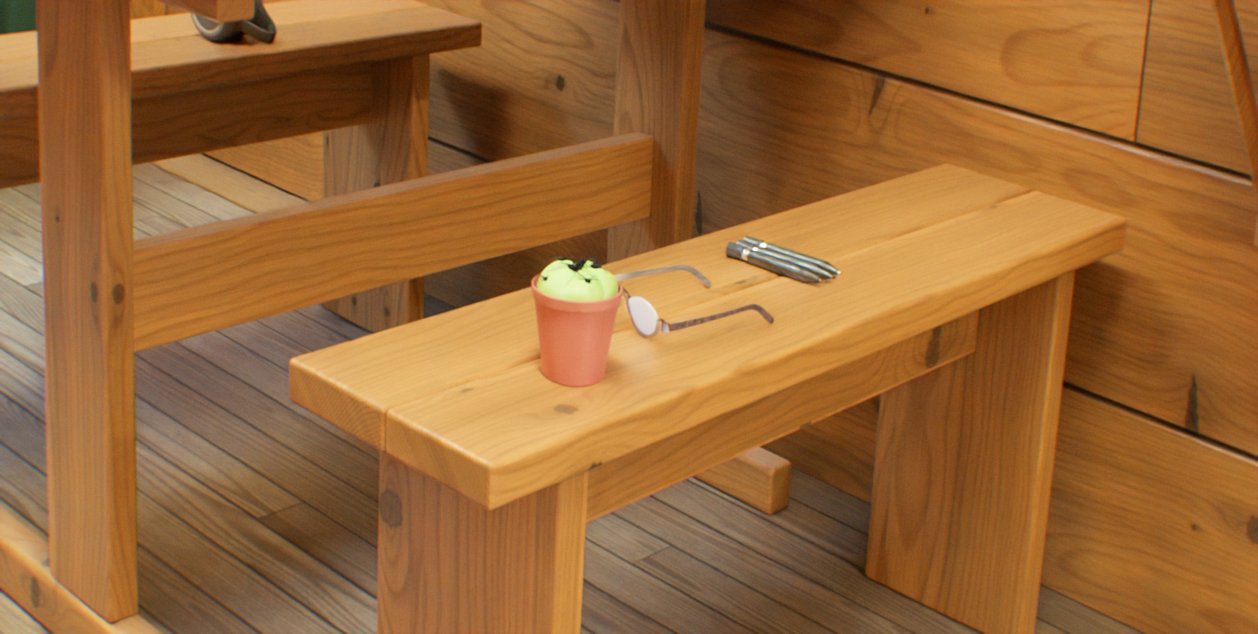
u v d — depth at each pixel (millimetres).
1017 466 2326
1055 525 2512
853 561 2563
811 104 2712
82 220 2043
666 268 1934
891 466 2464
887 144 2625
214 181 3927
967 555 2398
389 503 1792
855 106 2655
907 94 2588
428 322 1811
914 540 2454
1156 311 2359
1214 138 2270
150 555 2430
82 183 2032
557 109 3095
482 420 1606
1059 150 2428
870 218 2236
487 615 1714
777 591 2469
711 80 2844
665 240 2745
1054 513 2511
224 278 2212
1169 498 2382
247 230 2223
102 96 1981
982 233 2214
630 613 2386
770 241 2124
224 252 2204
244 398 2916
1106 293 2407
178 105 2842
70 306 2090
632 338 1812
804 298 1955
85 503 2129
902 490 2457
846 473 2761
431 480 1743
